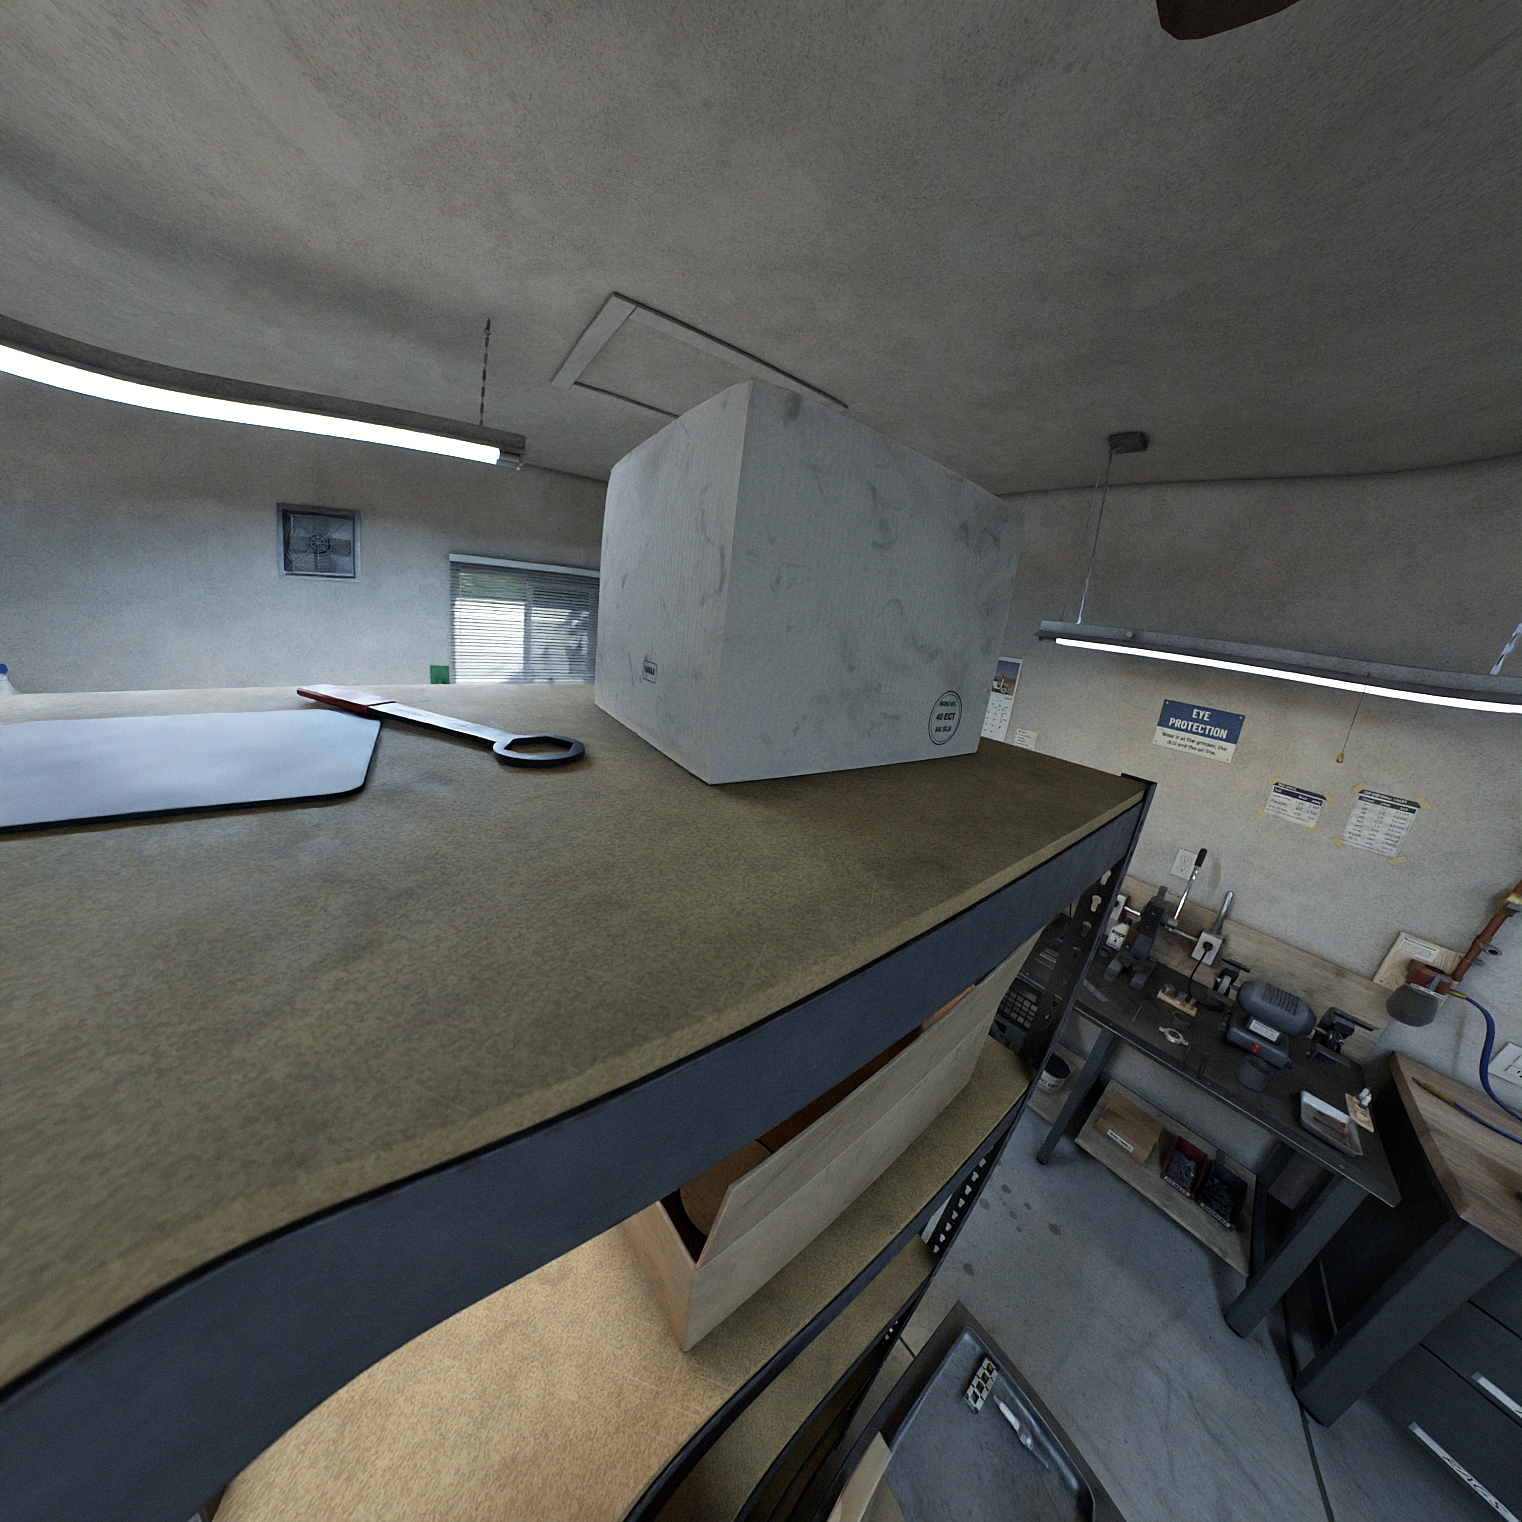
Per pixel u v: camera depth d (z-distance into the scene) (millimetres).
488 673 2745
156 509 1681
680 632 346
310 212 739
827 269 885
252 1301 74
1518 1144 951
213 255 846
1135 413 1209
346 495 2114
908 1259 705
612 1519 225
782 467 287
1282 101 462
